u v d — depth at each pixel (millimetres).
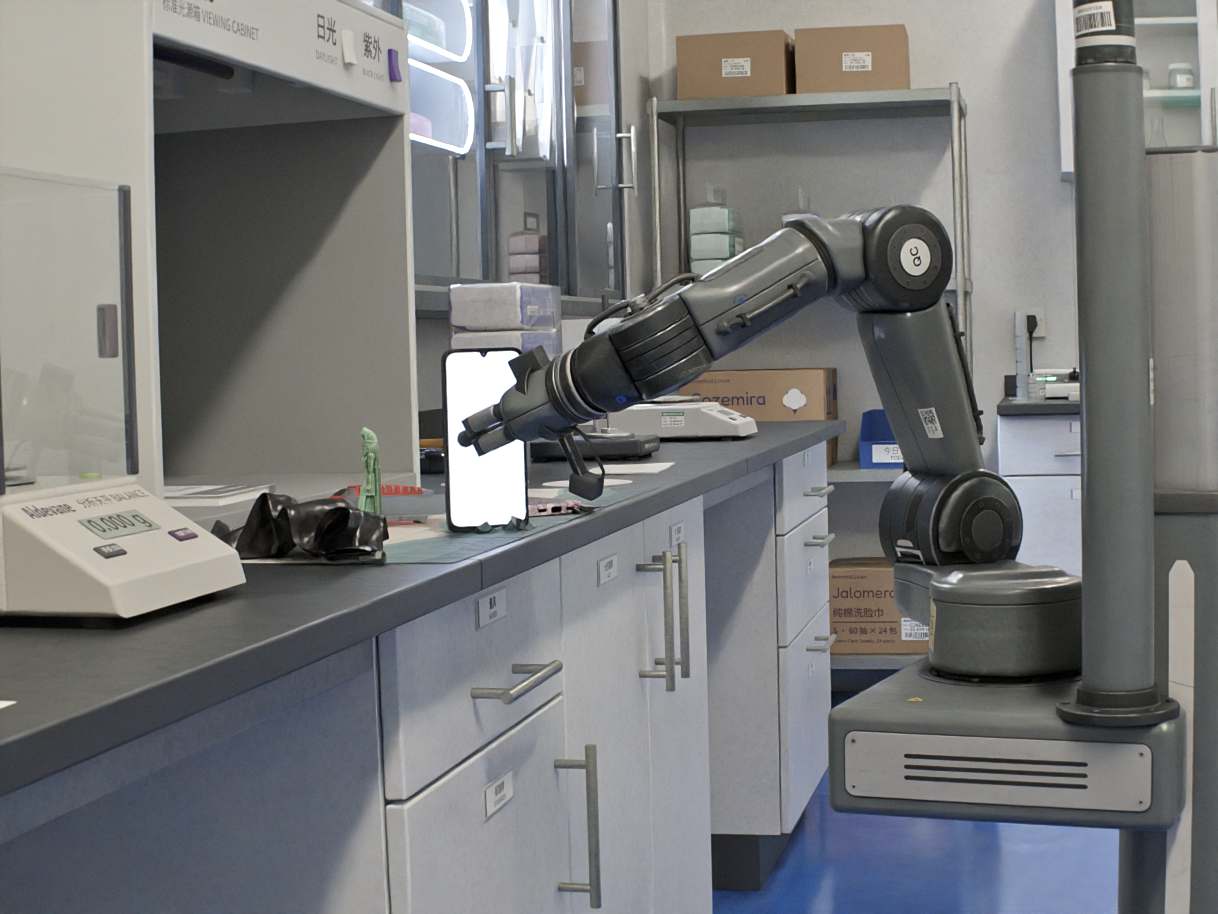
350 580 1438
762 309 1539
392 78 2153
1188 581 1370
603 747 2151
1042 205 5501
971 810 1378
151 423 1586
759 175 5676
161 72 2222
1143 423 1325
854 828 4052
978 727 1372
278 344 2267
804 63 5356
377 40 2119
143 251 1579
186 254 2286
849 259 1580
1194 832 1378
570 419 1582
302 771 1522
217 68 2176
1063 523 4879
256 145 2259
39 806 993
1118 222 1313
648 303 1534
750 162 5680
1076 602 1503
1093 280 1324
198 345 2290
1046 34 5467
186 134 2278
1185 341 1374
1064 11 5160
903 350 1614
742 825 3600
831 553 5696
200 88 2271
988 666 1488
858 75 5329
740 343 1551
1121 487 1324
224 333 2281
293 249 2256
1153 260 1380
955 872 3674
